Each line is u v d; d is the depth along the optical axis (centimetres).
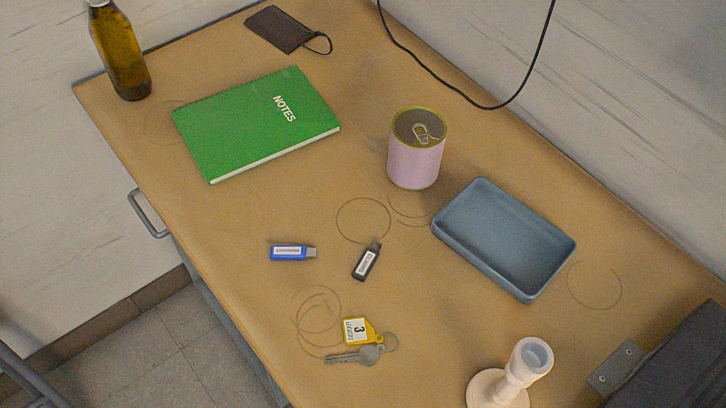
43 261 111.4
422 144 71.5
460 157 81.9
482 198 77.4
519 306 68.9
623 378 63.5
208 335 142.6
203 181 78.3
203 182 78.2
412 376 63.8
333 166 80.4
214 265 71.1
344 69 91.6
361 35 96.4
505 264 71.7
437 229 72.3
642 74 66.1
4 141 88.5
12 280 109.5
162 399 133.4
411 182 76.8
